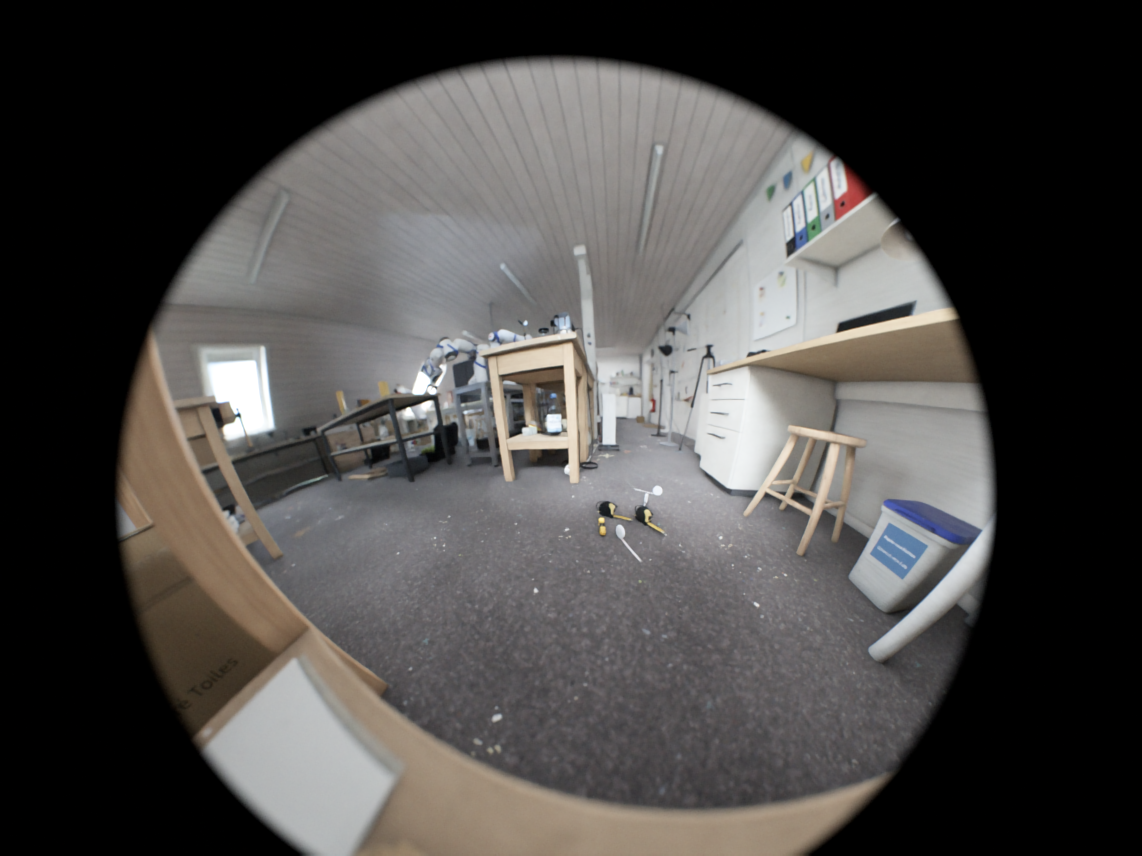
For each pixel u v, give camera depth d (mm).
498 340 1899
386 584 536
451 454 2580
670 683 274
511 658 356
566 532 786
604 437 2021
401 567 617
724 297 1305
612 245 1397
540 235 1260
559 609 471
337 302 1345
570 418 1096
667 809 103
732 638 319
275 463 1900
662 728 208
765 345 993
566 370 982
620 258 1603
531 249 1458
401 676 292
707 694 237
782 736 129
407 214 717
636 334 4252
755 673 238
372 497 1334
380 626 395
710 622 370
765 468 810
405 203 620
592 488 1173
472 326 3281
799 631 270
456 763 84
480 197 754
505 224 1073
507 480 1386
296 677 101
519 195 786
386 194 495
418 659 334
